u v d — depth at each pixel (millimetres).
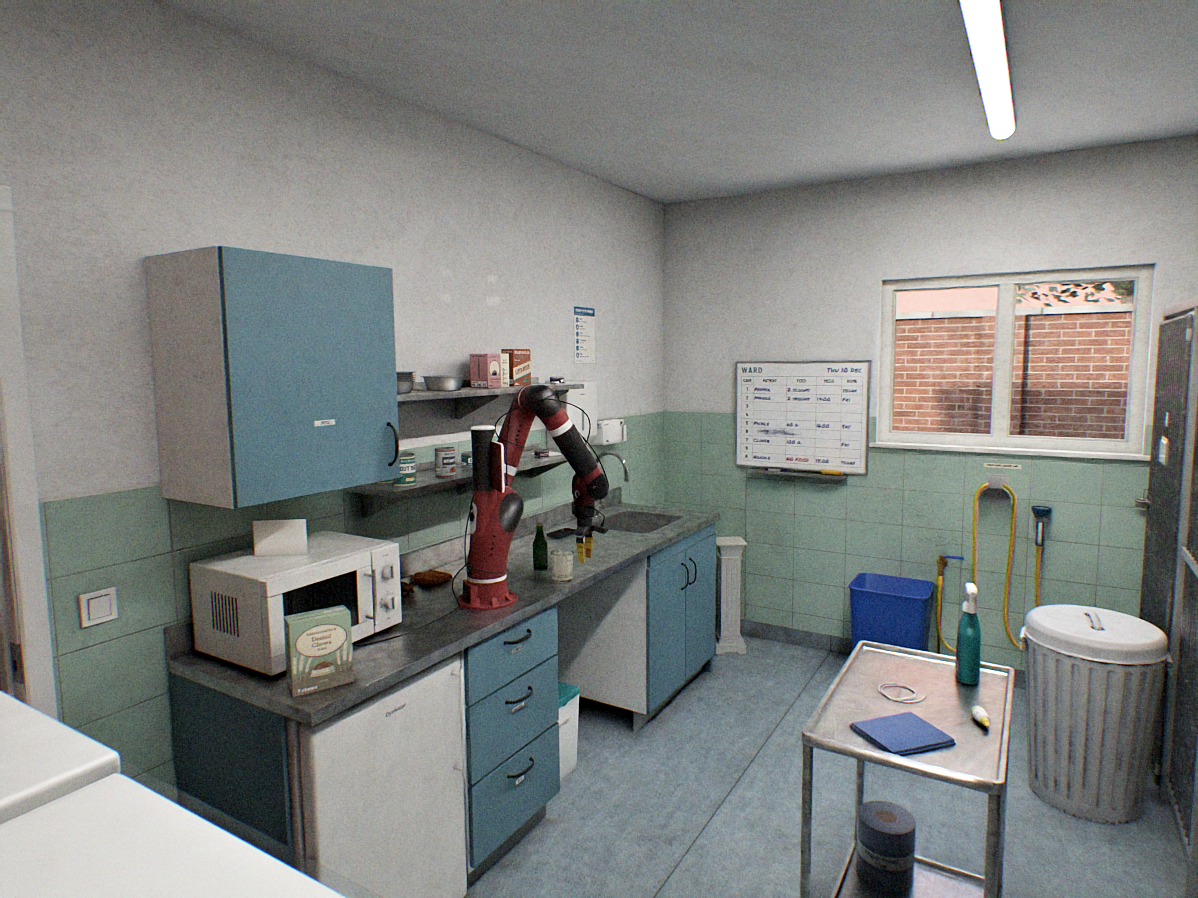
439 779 2187
